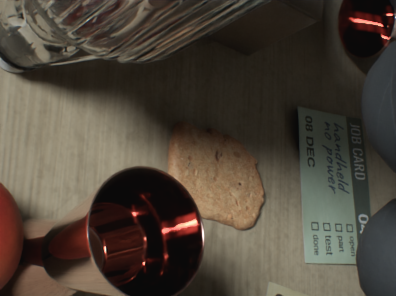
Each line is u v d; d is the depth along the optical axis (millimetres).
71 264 305
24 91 396
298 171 485
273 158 476
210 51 467
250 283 448
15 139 388
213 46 469
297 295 461
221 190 442
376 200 517
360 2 532
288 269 465
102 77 423
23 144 390
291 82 498
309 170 487
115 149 418
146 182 314
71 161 403
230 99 468
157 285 313
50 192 392
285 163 481
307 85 505
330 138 504
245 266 448
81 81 415
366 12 539
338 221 492
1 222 317
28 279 346
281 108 488
